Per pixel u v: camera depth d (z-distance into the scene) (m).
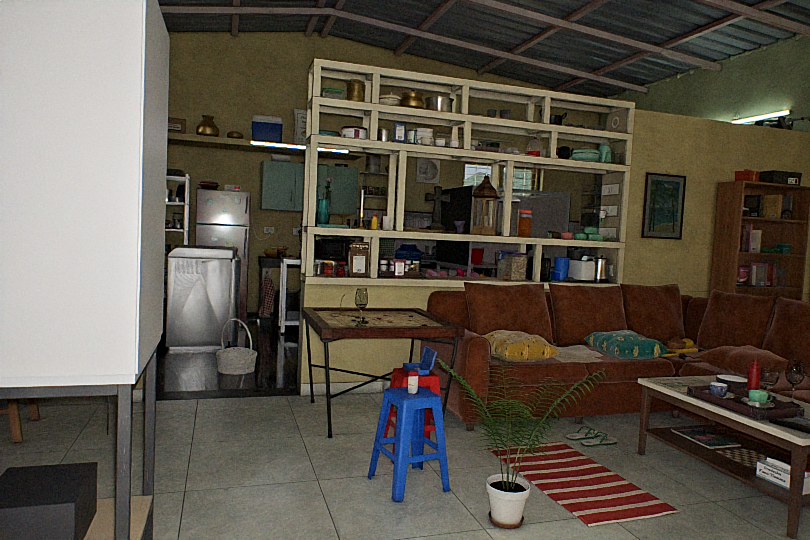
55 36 1.396
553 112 8.626
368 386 4.326
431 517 2.474
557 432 3.648
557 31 6.500
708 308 4.423
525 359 3.626
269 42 7.333
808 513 2.687
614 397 3.852
